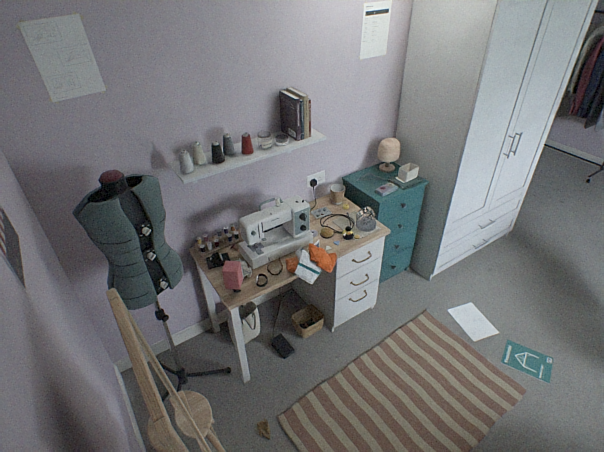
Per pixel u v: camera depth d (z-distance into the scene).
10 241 1.094
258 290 2.081
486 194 2.917
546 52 2.421
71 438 0.908
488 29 2.056
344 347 2.675
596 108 3.956
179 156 1.899
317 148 2.558
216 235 2.385
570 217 3.779
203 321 2.759
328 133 2.547
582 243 3.476
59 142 1.719
